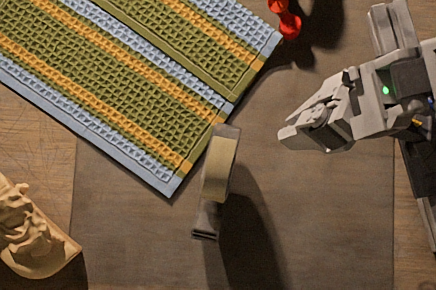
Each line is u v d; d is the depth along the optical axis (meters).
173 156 0.906
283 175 0.906
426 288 0.884
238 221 0.898
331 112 0.706
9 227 0.858
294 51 0.931
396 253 0.890
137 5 0.934
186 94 0.918
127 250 0.894
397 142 0.912
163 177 0.902
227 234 0.896
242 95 0.917
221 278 0.887
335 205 0.900
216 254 0.892
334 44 0.932
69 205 0.903
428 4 0.940
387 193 0.902
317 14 0.939
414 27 0.891
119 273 0.889
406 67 0.652
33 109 0.922
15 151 0.914
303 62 0.929
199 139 0.909
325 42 0.933
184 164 0.904
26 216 0.849
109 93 0.919
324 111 0.704
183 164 0.904
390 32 0.889
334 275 0.887
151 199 0.903
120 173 0.908
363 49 0.931
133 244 0.895
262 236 0.895
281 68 0.928
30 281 0.889
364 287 0.884
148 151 0.907
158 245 0.894
